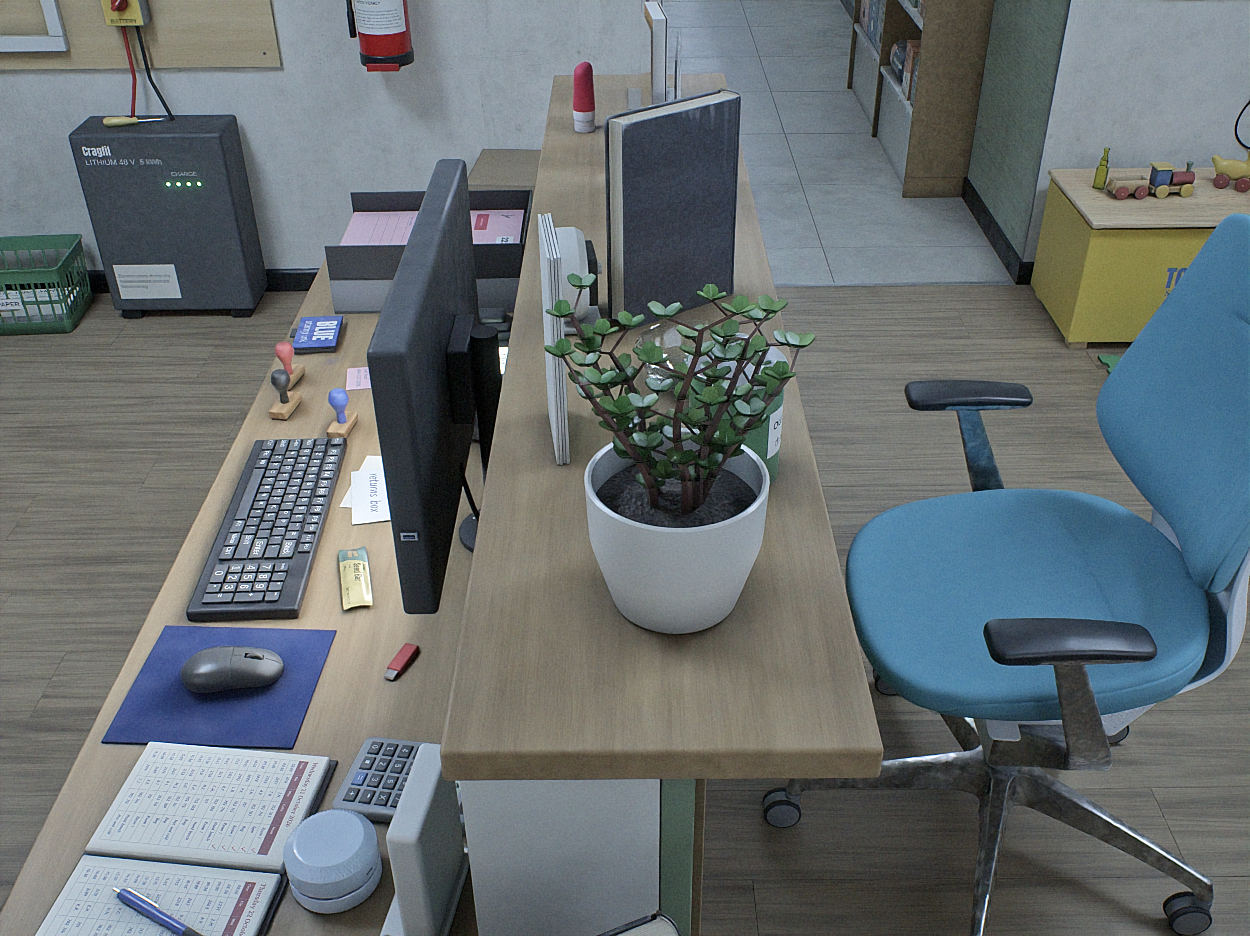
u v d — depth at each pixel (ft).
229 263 12.103
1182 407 5.834
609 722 2.845
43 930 3.634
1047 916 6.490
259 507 5.384
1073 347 11.726
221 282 12.218
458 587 5.016
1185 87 11.820
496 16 11.446
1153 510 6.371
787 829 6.986
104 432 10.650
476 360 4.801
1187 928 6.325
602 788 2.883
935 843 6.894
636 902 3.121
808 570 3.309
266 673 4.477
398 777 4.099
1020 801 6.657
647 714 2.866
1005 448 10.294
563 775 2.810
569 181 5.769
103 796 4.112
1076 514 6.405
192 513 9.627
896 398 11.000
